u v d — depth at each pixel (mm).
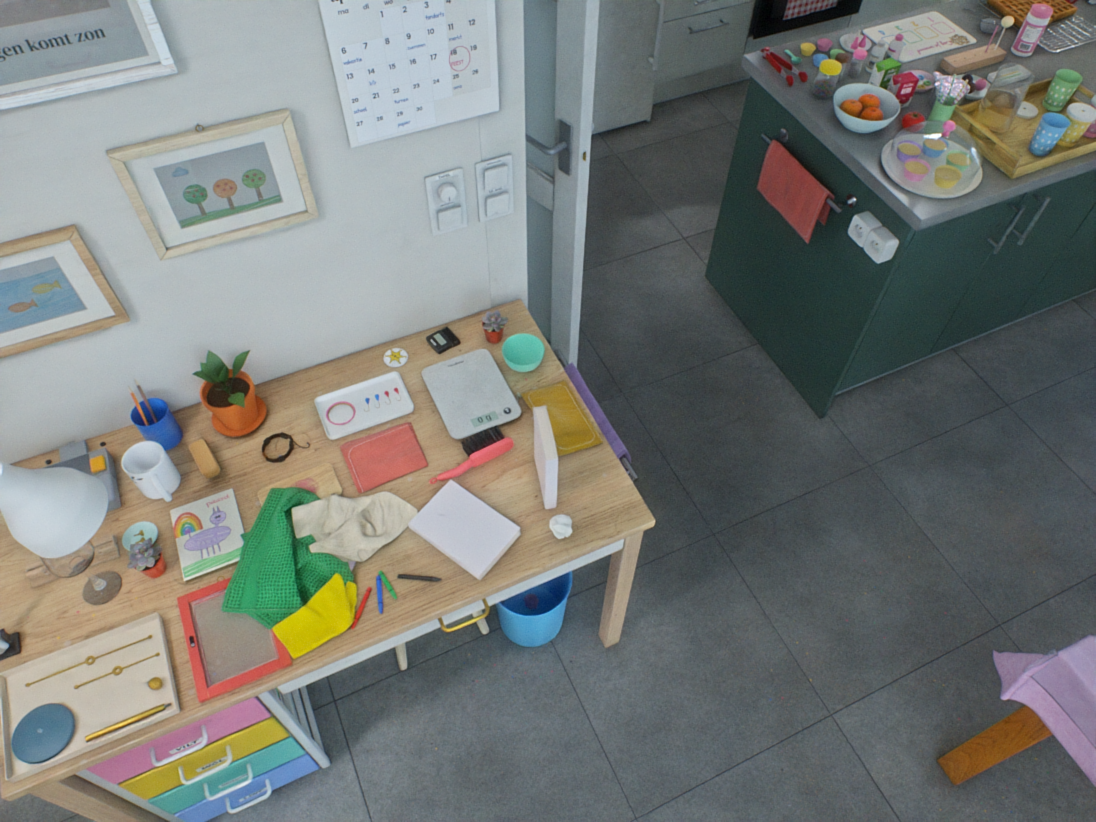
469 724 2177
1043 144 2167
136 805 1772
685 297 3128
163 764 1546
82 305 1522
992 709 2232
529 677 2255
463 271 1904
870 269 2308
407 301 1897
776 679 2267
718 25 3562
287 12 1301
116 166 1346
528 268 2487
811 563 2478
